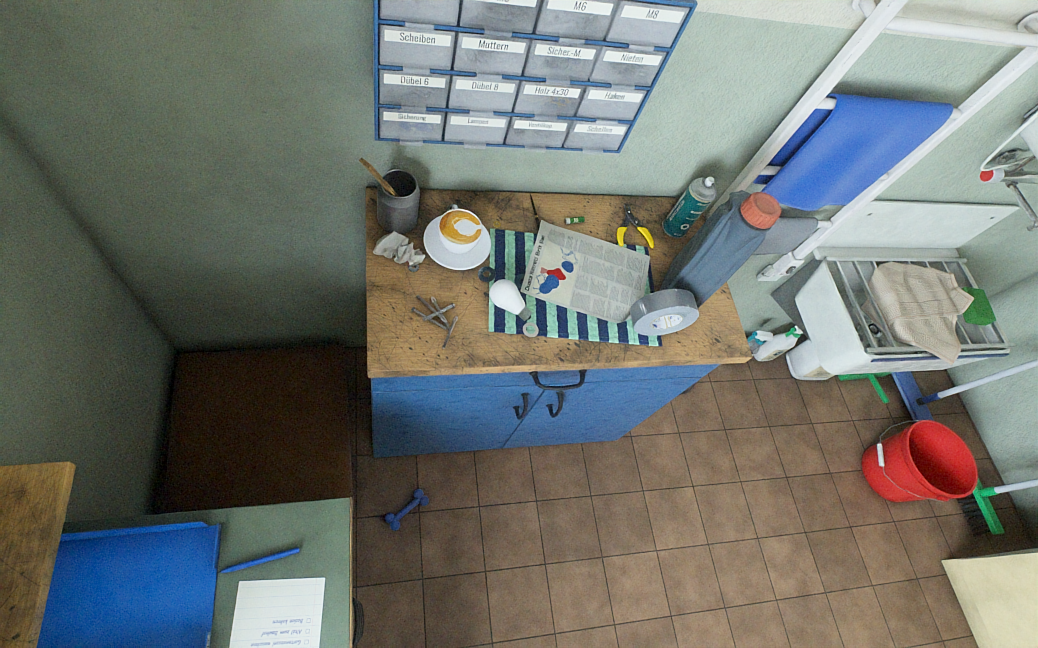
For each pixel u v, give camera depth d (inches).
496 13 31.72
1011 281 88.82
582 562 73.70
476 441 70.27
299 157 47.37
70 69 37.74
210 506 64.94
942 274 71.03
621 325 49.40
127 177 47.01
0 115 40.23
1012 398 90.93
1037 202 68.16
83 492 50.91
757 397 90.74
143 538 39.83
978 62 46.96
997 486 91.73
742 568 77.41
